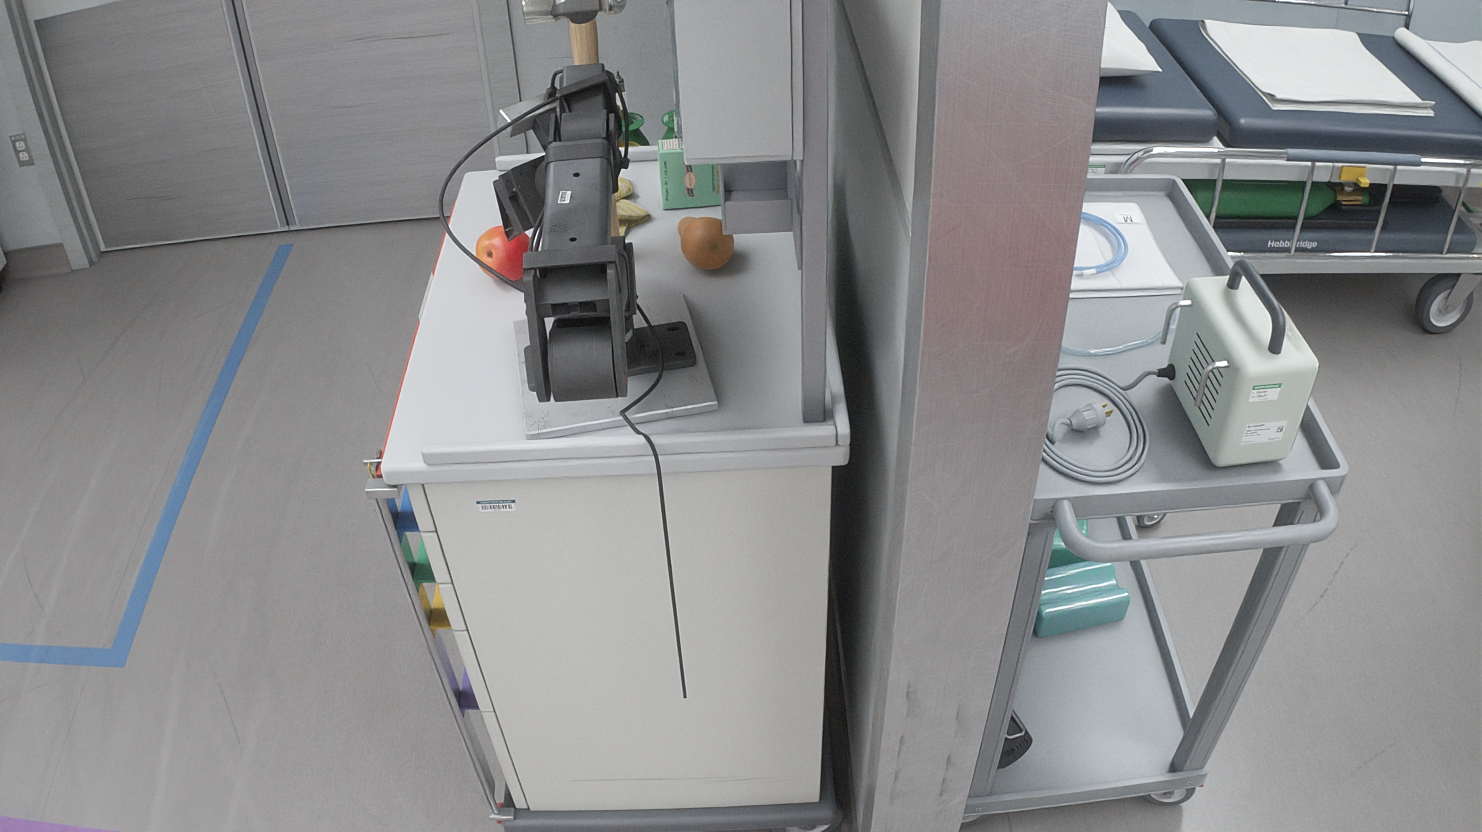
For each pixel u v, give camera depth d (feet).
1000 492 3.594
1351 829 5.959
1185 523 7.940
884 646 4.309
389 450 4.153
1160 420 4.746
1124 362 5.039
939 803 4.842
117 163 10.658
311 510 8.370
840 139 5.351
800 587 4.642
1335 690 6.738
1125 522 7.261
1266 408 4.255
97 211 11.006
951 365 3.258
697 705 5.155
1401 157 7.695
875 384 4.571
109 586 7.803
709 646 4.874
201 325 10.232
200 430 9.098
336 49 10.075
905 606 3.936
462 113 10.600
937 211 2.930
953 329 3.176
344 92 10.372
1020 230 2.971
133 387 9.580
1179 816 6.192
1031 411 3.379
